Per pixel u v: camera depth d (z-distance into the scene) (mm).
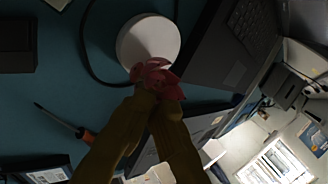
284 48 483
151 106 87
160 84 131
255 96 623
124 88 166
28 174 133
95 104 156
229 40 179
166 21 120
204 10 146
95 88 143
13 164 114
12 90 84
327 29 139
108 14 103
